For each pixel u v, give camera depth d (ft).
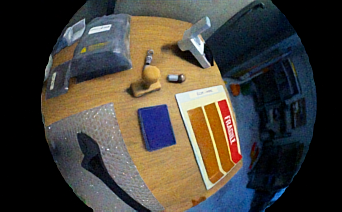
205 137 0.841
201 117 0.870
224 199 3.564
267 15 1.006
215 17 1.225
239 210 3.866
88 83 0.534
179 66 0.928
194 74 0.984
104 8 0.500
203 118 0.877
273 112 5.428
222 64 4.502
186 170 0.713
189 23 1.260
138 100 0.696
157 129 0.673
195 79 0.972
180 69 0.923
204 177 0.743
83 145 0.379
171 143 0.690
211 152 0.833
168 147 0.706
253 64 4.299
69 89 0.431
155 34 0.909
